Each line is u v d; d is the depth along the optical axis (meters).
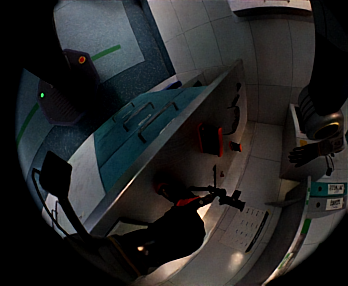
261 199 0.474
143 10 0.735
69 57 0.273
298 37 0.335
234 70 0.561
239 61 0.660
